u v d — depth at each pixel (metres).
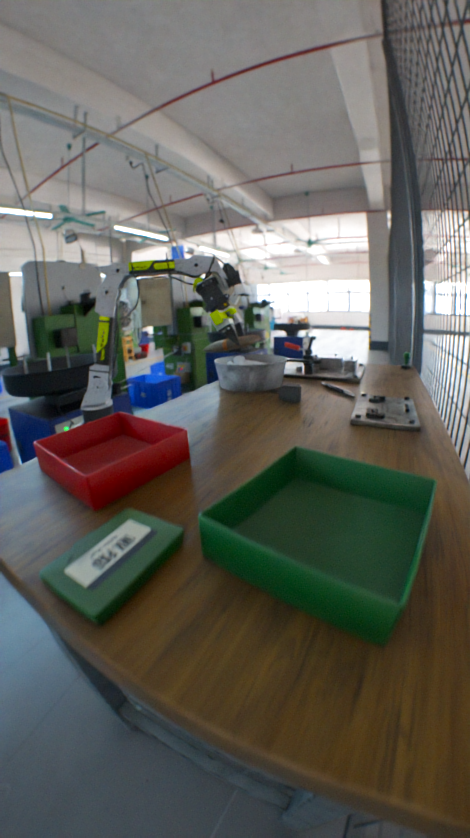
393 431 0.464
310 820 0.210
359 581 0.191
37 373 1.165
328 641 0.151
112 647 0.152
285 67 2.632
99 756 0.435
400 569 0.193
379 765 0.074
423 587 0.175
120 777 0.392
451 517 0.242
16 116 2.893
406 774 0.066
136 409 3.436
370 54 2.174
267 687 0.126
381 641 0.137
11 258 7.258
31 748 0.418
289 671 0.134
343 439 0.452
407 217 1.492
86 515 0.296
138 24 1.837
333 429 0.495
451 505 0.260
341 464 0.305
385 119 3.506
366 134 3.245
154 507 0.312
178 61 2.504
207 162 4.888
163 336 3.880
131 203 7.284
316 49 1.728
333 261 16.032
